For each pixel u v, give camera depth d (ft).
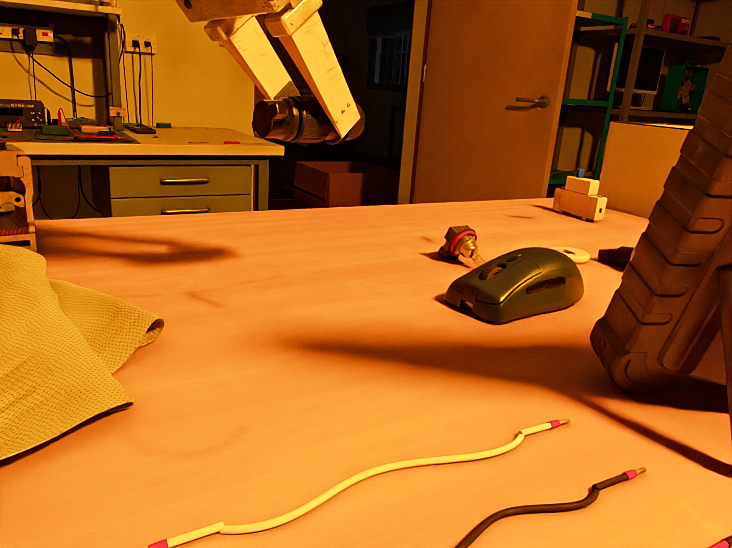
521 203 3.022
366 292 1.570
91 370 0.981
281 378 1.089
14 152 1.590
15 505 0.733
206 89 8.896
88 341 1.133
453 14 9.869
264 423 0.944
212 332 1.261
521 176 8.987
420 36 10.560
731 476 0.896
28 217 1.654
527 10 8.555
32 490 0.760
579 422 1.015
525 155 8.876
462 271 1.814
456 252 1.863
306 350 1.209
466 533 0.741
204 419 0.943
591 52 12.570
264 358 1.162
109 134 6.662
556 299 1.502
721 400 1.128
